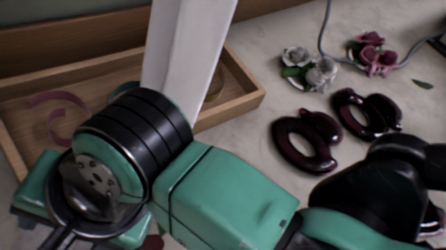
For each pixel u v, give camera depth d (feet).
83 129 0.510
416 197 0.475
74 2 1.434
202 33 0.669
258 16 2.153
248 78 1.706
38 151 1.337
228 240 0.471
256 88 1.685
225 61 1.802
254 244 0.460
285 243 0.476
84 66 1.489
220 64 1.818
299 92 1.896
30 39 1.415
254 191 0.503
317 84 1.841
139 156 0.492
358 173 0.503
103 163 0.495
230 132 1.638
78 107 1.476
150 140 0.507
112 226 0.711
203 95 0.860
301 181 1.591
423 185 0.480
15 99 1.426
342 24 2.328
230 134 1.632
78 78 1.520
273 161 1.611
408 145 0.484
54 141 1.354
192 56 0.705
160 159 0.517
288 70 1.928
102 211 0.646
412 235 0.518
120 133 0.492
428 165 0.473
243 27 2.069
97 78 1.576
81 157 0.511
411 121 1.986
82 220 0.680
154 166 0.510
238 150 1.595
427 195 0.487
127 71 1.640
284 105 1.818
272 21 2.168
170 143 0.529
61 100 1.474
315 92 1.927
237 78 1.773
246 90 1.749
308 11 2.315
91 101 1.506
